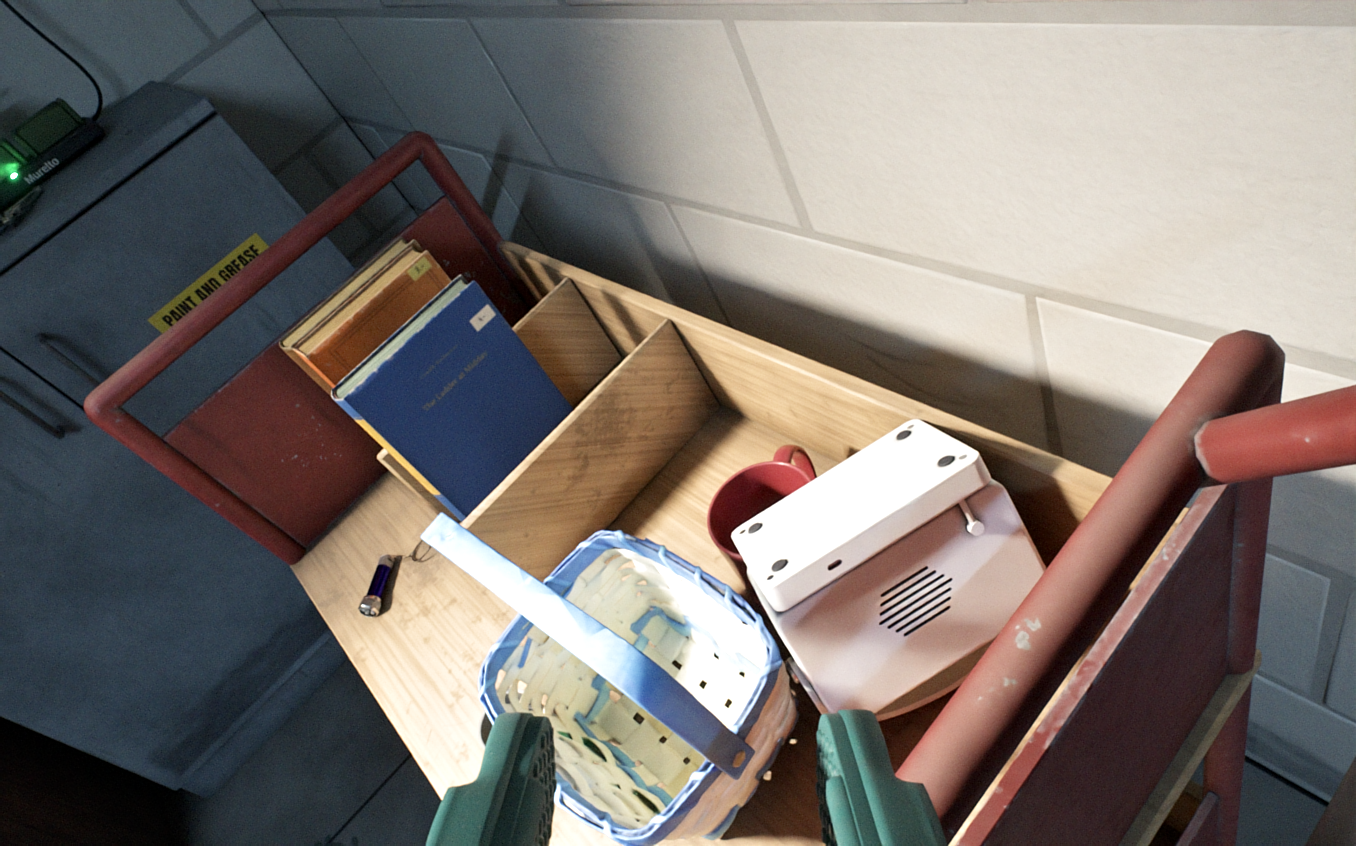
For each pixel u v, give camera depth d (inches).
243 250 50.64
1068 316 24.82
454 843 5.37
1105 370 25.42
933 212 25.63
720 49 27.12
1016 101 20.51
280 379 33.87
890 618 19.25
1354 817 5.78
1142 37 17.18
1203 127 17.66
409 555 33.86
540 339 33.38
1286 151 16.82
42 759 56.80
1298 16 14.98
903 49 21.81
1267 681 31.95
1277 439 10.43
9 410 46.01
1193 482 11.68
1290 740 33.91
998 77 20.37
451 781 26.10
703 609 22.56
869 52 22.71
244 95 62.24
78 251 45.56
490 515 26.75
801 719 22.73
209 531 54.98
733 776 18.62
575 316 34.07
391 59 49.36
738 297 39.78
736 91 28.17
